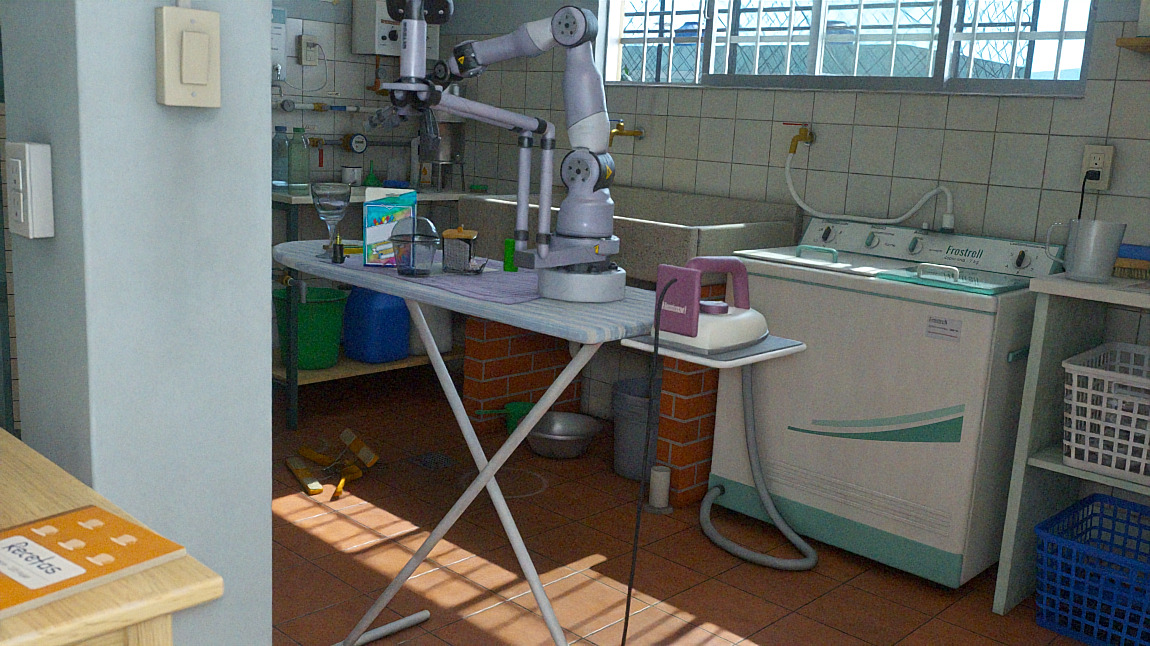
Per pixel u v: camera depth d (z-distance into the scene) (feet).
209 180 4.388
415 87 4.431
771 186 11.523
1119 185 9.092
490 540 9.578
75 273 4.155
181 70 4.118
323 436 12.304
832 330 9.396
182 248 4.353
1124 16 8.942
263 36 4.453
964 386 8.602
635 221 10.383
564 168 5.576
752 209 11.558
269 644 5.011
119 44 4.027
